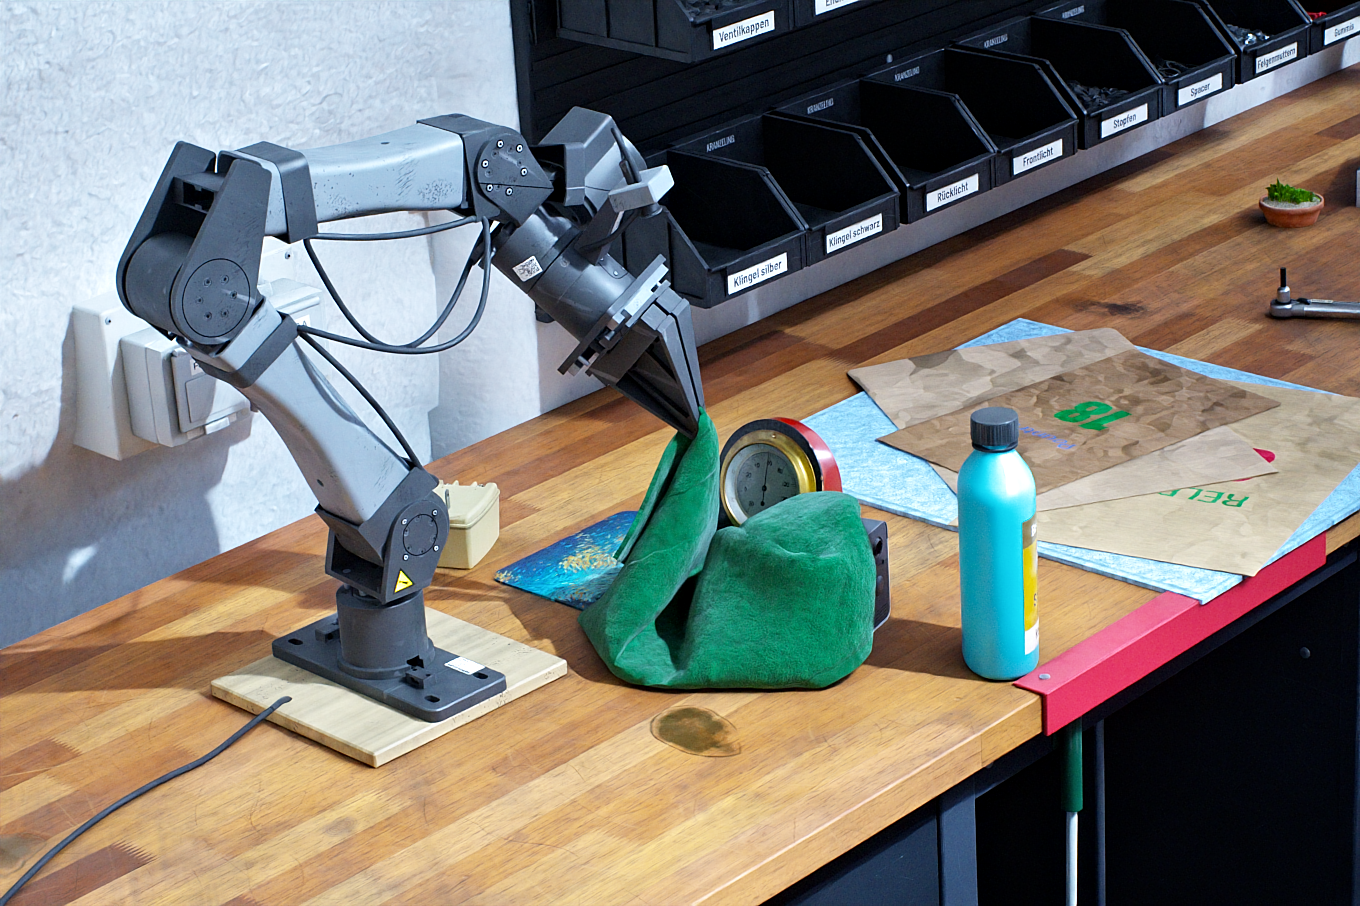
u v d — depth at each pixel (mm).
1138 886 2959
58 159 2446
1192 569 2463
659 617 2412
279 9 2537
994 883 3091
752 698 2317
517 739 2280
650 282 2354
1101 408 2773
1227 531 2522
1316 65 3699
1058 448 2695
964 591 2314
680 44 2636
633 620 2353
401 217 2783
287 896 2091
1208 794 2862
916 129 3008
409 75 2705
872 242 3163
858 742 2243
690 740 2260
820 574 2312
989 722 2258
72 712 2363
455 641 2408
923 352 2949
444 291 2819
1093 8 3290
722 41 2649
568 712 2314
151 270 2140
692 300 2722
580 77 2787
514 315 2822
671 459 2378
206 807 2213
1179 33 3253
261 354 2178
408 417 2867
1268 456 2657
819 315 3058
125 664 2435
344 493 2263
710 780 2204
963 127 2967
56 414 2554
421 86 2722
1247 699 2794
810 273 3104
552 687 2353
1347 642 2696
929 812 2278
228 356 2163
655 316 2328
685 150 2858
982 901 3111
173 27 2460
